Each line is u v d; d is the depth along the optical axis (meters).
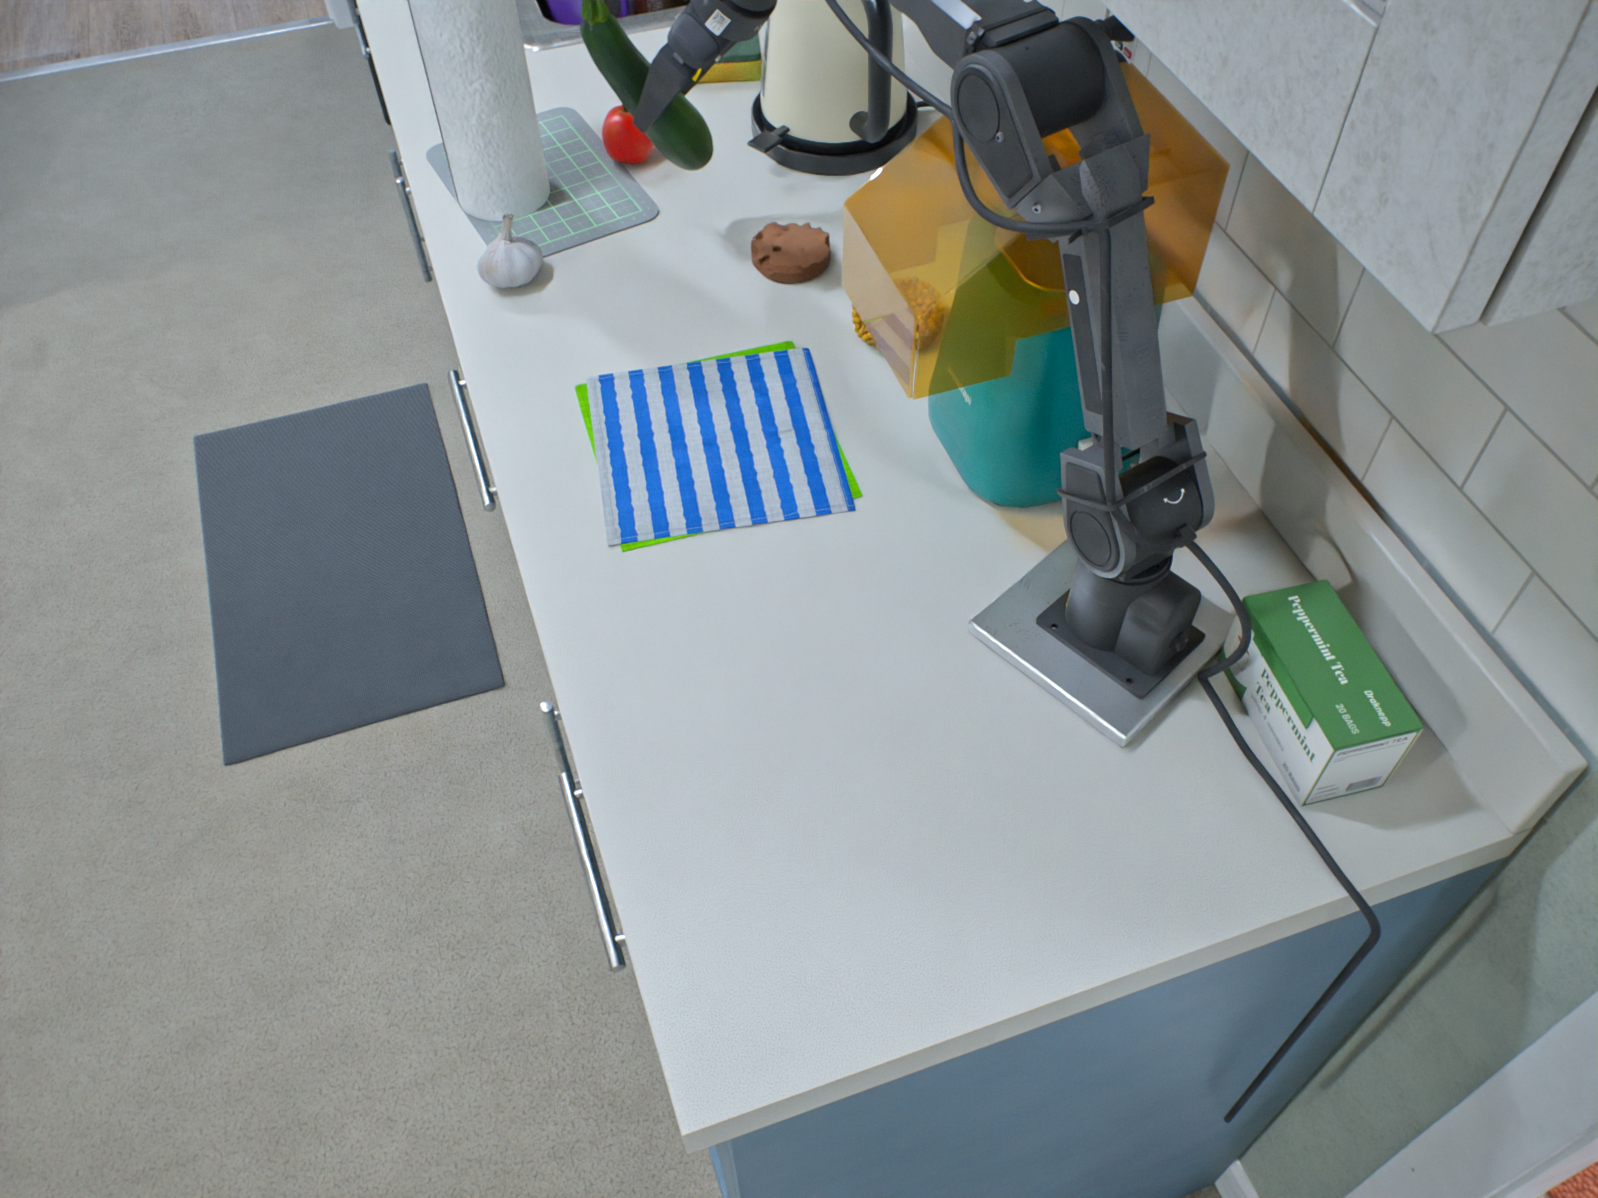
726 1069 0.801
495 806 1.951
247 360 2.573
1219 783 0.920
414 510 2.312
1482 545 0.876
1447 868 0.899
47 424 2.467
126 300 2.691
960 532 1.068
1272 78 0.467
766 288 1.263
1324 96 0.444
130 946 1.820
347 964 1.801
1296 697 0.878
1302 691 0.875
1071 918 0.859
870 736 0.948
